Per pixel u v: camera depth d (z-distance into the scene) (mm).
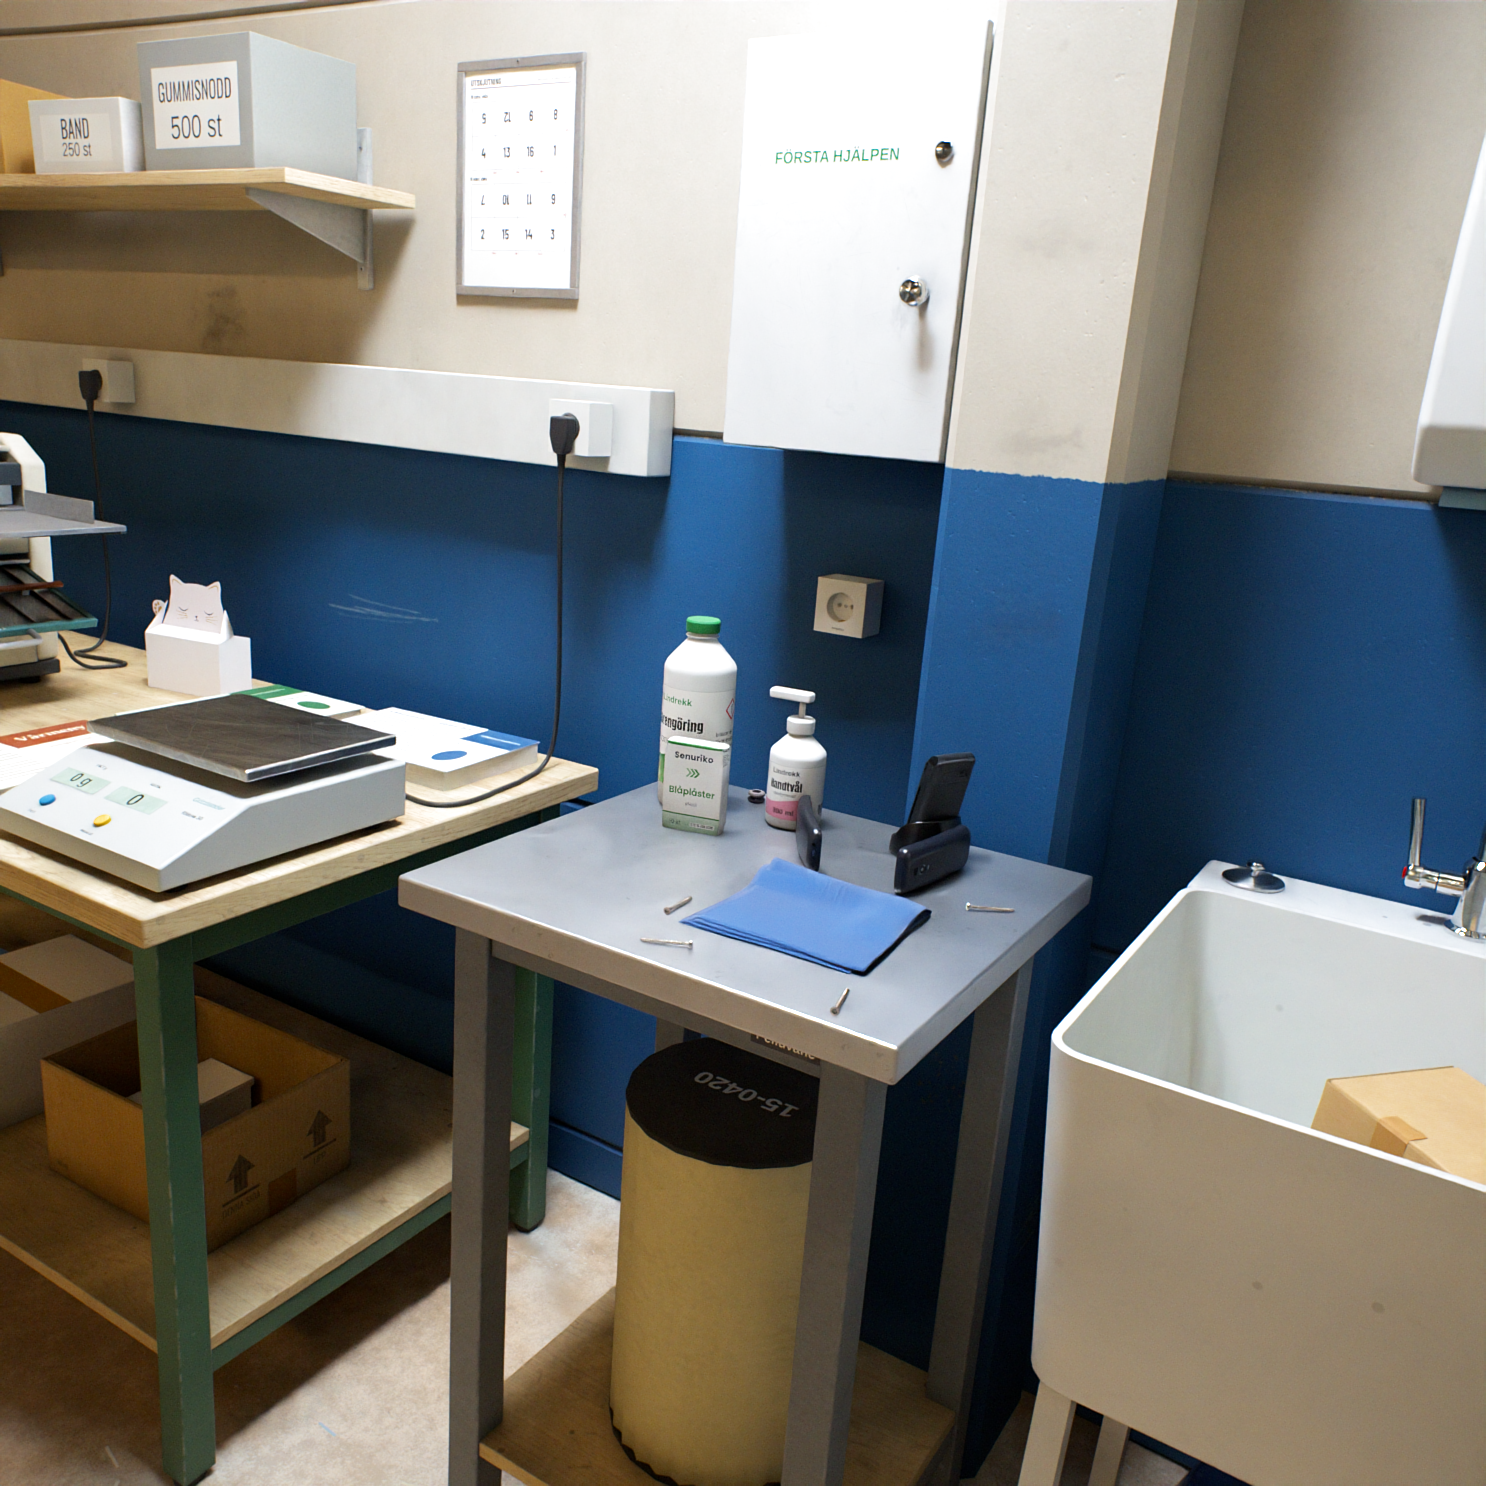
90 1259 1722
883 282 1491
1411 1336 972
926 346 1479
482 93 1925
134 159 2051
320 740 1587
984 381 1405
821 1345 1167
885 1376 1611
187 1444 1600
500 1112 1375
